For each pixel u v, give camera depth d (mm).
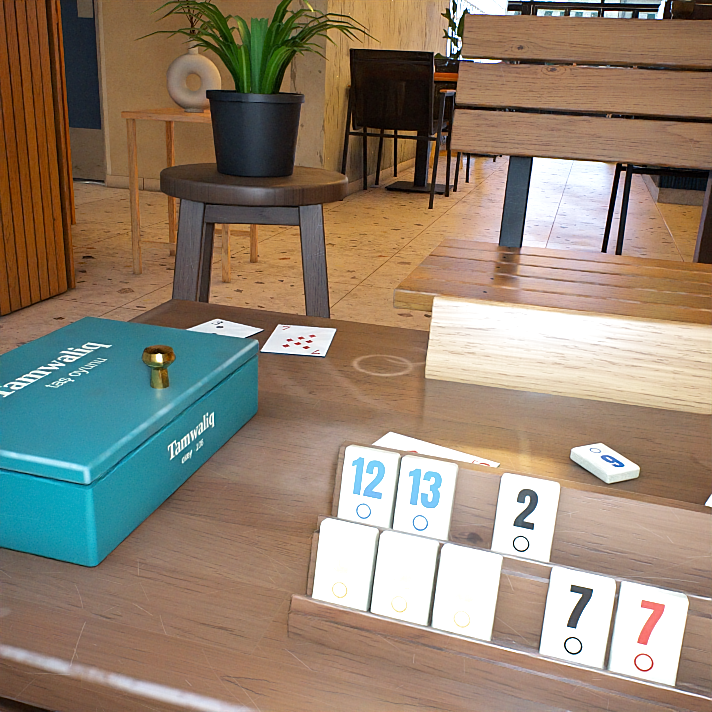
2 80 2191
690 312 1041
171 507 484
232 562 433
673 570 372
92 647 365
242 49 1137
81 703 356
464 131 1363
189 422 507
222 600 401
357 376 708
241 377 580
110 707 352
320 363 735
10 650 362
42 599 396
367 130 5239
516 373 691
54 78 2414
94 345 574
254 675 353
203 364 548
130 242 3371
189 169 1261
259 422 606
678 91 1269
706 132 1265
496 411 647
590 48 1296
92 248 3230
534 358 687
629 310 1036
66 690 356
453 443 587
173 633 376
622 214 3087
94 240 3376
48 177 2434
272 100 1160
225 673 353
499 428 616
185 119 2639
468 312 697
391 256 3347
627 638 344
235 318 855
